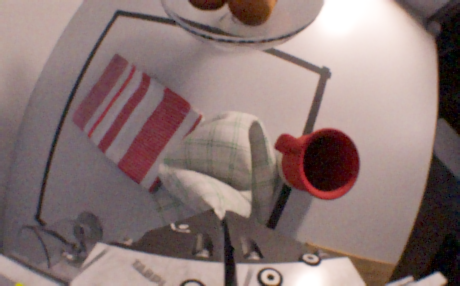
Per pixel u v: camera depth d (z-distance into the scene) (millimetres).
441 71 794
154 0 349
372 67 323
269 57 327
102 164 314
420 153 302
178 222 85
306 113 316
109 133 308
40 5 255
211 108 320
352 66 323
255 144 304
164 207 304
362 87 319
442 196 1007
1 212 299
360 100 316
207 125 274
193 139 264
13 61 255
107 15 350
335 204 299
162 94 307
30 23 255
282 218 299
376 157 305
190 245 64
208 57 330
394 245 285
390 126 310
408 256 972
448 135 693
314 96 318
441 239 966
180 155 269
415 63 323
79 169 314
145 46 336
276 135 313
